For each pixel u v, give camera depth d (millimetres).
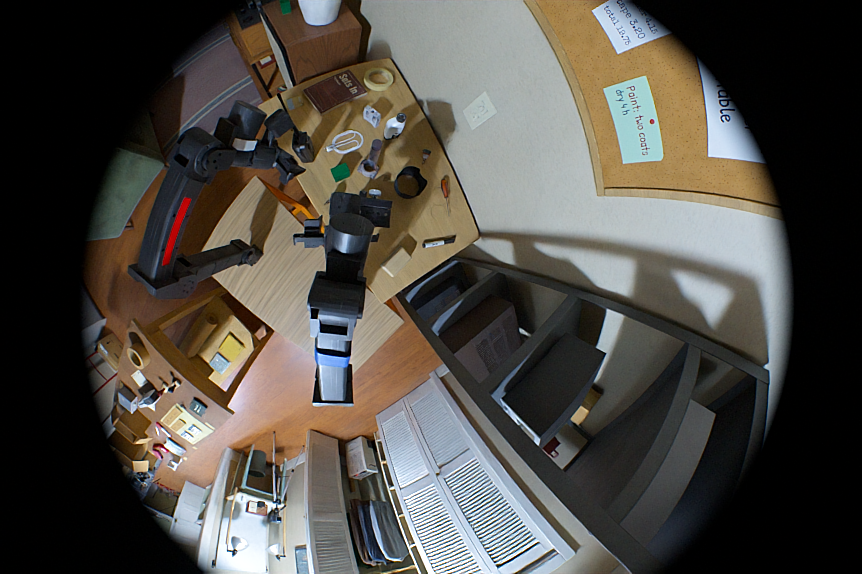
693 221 106
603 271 349
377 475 1781
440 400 1727
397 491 1059
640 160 136
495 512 721
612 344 419
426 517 816
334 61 278
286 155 266
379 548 744
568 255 428
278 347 1175
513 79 199
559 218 384
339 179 432
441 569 432
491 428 1240
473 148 448
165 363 223
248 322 996
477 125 365
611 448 332
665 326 211
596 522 80
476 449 1177
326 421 1618
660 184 129
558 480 161
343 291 199
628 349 363
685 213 114
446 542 618
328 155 394
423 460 1254
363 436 1947
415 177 528
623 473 156
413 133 470
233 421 1053
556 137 244
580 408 556
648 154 118
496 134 352
